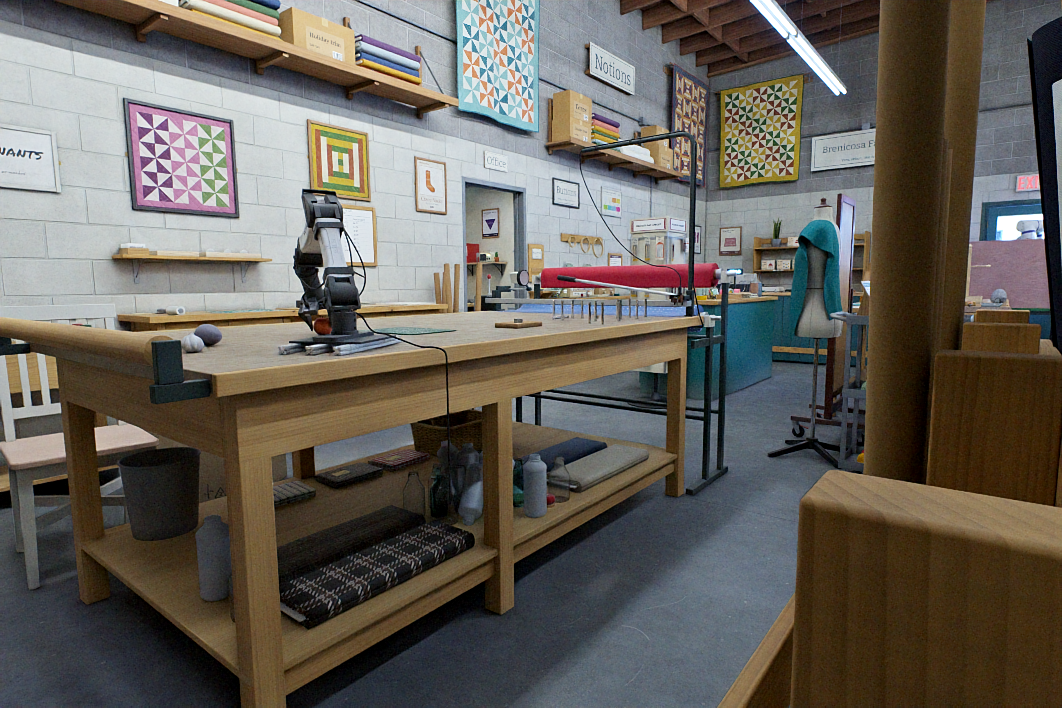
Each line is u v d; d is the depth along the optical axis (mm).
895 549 164
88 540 2003
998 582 151
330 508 2272
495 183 6133
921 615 162
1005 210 7912
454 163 5665
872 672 171
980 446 518
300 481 2588
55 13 3266
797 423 4094
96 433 2465
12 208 3178
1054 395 484
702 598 2026
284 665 1347
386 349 1525
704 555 2345
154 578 1738
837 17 8394
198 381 1122
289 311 3919
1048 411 488
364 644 1538
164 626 1886
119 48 3507
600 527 2621
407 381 1561
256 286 4243
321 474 2583
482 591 2084
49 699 1556
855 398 3250
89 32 3390
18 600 2050
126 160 3572
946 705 160
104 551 1919
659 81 8763
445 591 1759
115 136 3520
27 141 3200
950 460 532
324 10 4517
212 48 3909
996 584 151
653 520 2694
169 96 3732
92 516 2011
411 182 5274
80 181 3402
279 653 1324
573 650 1745
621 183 8102
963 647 157
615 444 2954
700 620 1895
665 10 8038
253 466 1249
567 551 2390
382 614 1559
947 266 888
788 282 9676
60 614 1960
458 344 1637
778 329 7894
